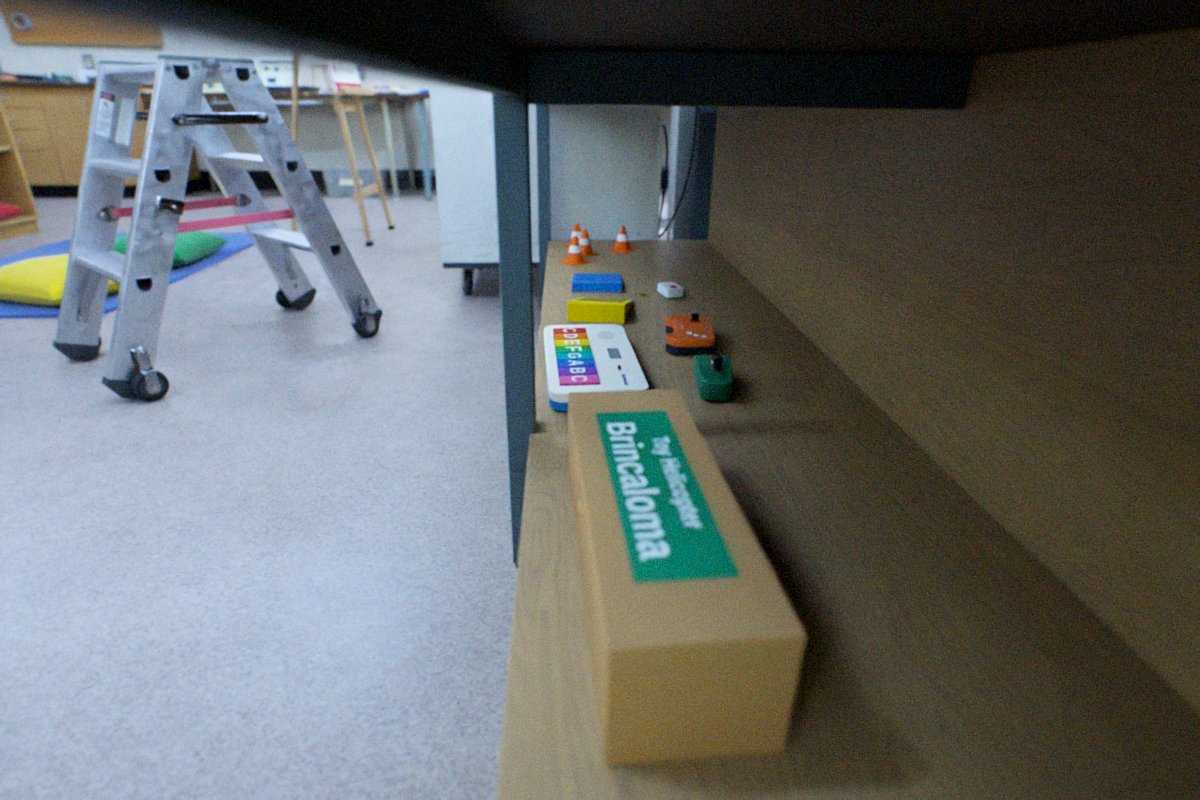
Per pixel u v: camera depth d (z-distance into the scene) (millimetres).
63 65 4950
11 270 2240
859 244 1062
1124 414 559
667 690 431
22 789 682
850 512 742
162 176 1532
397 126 5213
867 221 1033
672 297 1545
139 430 1421
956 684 521
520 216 800
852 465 839
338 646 861
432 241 3370
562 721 488
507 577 992
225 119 1558
